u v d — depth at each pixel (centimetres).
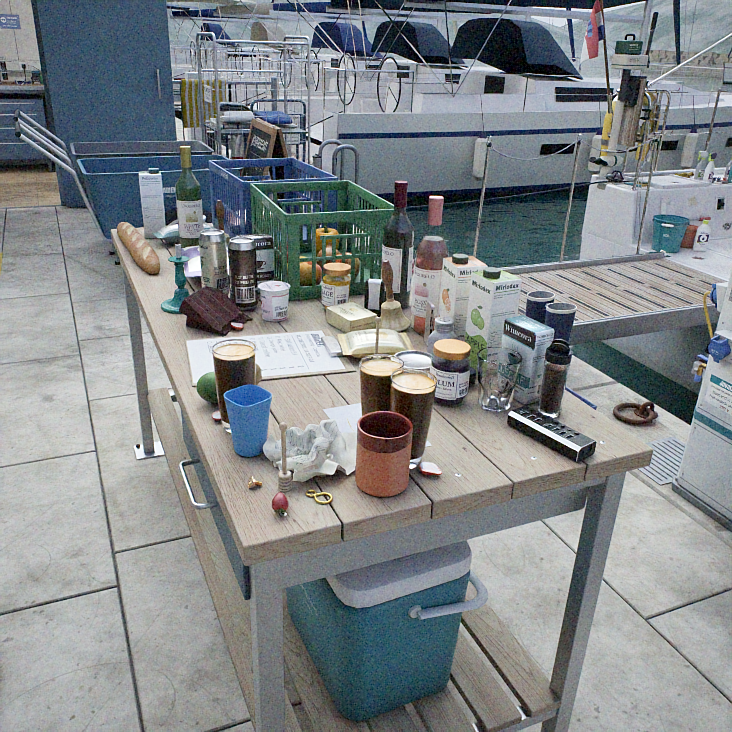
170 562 214.4
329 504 102.2
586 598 132.6
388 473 100.9
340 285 168.1
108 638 186.9
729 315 226.7
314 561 107.2
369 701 135.6
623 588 210.7
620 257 530.0
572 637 137.0
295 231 171.2
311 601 141.5
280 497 97.9
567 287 472.8
